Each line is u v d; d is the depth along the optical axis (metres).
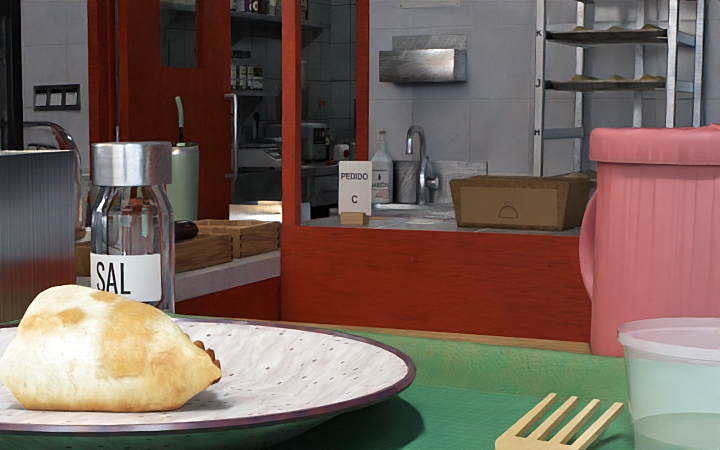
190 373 0.432
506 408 0.458
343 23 8.591
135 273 0.636
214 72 6.027
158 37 5.514
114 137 5.347
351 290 2.702
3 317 0.666
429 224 2.742
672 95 3.592
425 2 4.491
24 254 0.680
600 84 3.737
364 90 4.653
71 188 0.719
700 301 0.489
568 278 2.469
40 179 0.689
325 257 2.722
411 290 2.636
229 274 2.586
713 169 0.480
